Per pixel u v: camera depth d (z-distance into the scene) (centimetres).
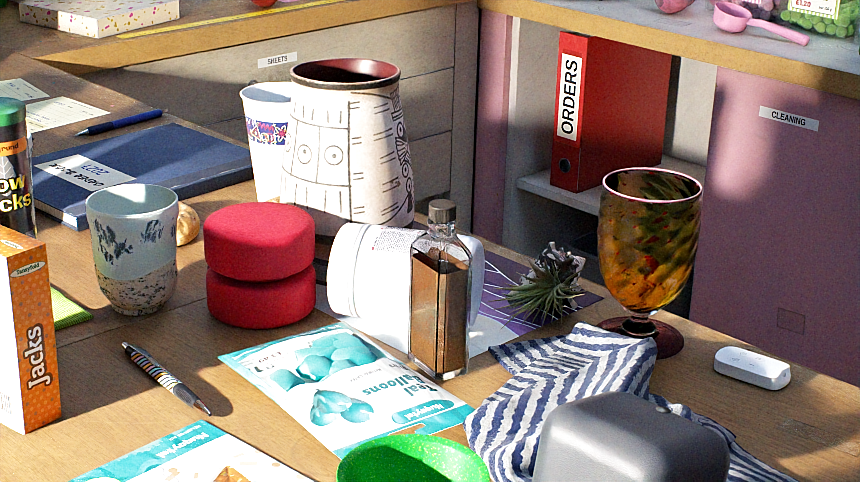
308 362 103.1
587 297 119.4
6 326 92.0
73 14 204.5
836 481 92.1
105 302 115.9
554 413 67.4
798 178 216.2
